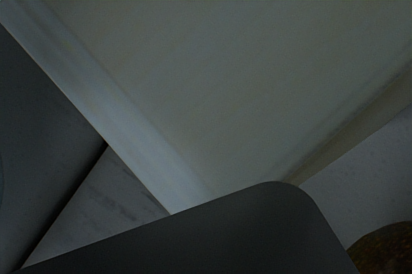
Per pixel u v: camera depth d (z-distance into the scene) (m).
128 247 0.092
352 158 0.360
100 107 0.151
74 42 0.151
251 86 0.147
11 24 0.153
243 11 0.147
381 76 0.144
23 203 0.384
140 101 0.150
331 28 0.145
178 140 0.150
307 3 0.145
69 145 0.379
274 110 0.147
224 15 0.147
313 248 0.085
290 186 0.097
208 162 0.149
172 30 0.149
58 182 0.383
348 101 0.145
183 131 0.149
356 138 0.234
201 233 0.084
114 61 0.151
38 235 0.396
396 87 0.165
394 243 0.305
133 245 0.092
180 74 0.149
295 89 0.146
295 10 0.145
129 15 0.150
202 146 0.149
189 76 0.149
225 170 0.149
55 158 0.380
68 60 0.152
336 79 0.145
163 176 0.150
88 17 0.151
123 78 0.150
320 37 0.145
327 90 0.145
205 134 0.149
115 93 0.151
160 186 0.151
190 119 0.149
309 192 0.364
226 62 0.148
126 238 0.097
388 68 0.144
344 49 0.145
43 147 0.380
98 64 0.151
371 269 0.300
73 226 0.381
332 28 0.145
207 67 0.148
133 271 0.080
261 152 0.148
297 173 0.158
